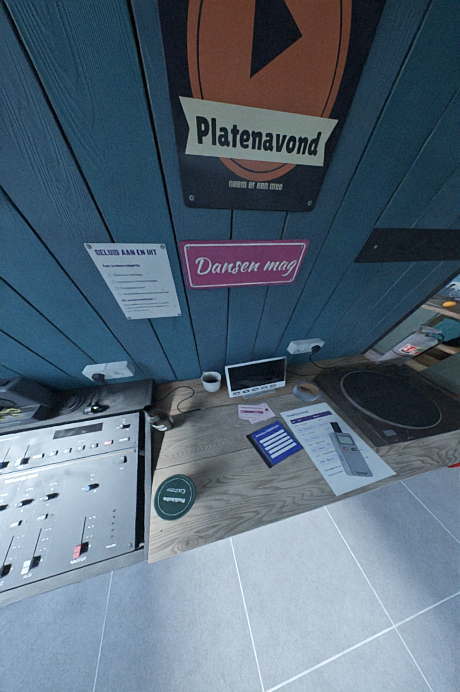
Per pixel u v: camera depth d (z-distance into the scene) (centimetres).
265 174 28.0
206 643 66.4
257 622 70.1
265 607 72.9
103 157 23.6
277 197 30.8
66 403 59.5
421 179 33.5
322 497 43.0
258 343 67.4
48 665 62.9
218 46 18.8
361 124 26.1
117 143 22.9
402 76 23.3
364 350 93.4
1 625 69.2
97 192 26.1
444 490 106.6
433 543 88.3
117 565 35.9
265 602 73.9
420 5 19.6
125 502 42.4
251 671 62.2
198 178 26.8
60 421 53.9
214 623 69.8
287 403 66.7
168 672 62.0
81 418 54.8
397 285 56.8
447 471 115.1
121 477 45.6
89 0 16.1
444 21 20.7
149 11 17.0
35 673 61.7
